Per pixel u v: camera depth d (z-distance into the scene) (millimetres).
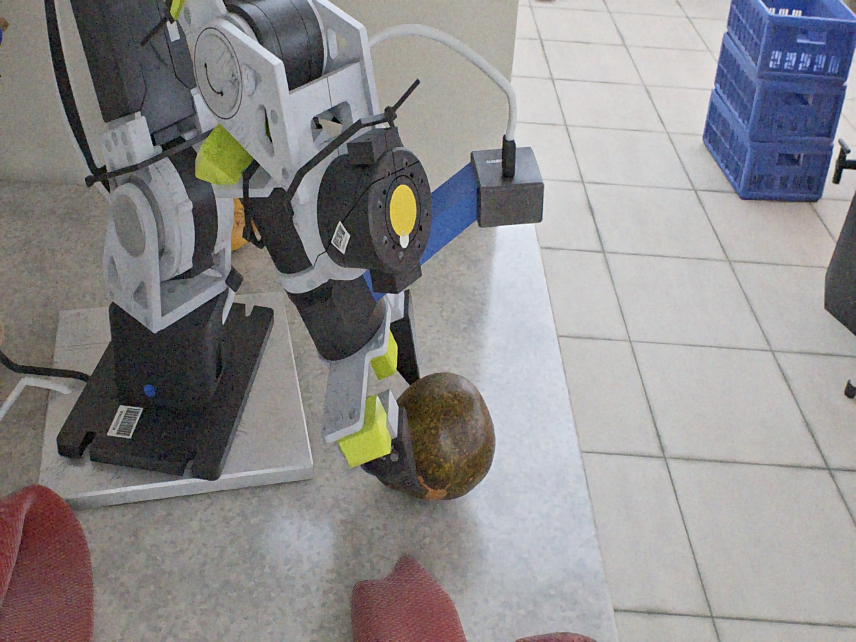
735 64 3248
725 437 2272
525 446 742
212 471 673
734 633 1836
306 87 534
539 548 663
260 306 826
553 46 4209
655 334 2579
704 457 2214
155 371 708
